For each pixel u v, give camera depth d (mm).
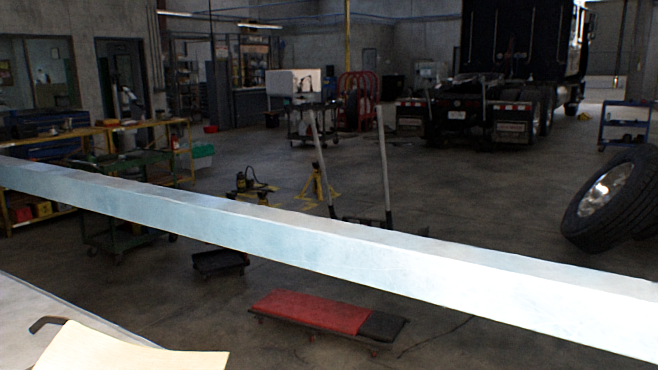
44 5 7027
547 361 2666
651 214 3525
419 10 19119
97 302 3440
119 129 5649
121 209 633
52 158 6842
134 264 4084
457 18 18322
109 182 660
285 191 6293
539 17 10794
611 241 3705
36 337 684
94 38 7705
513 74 11072
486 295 372
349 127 12226
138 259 4188
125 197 621
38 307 770
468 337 2912
